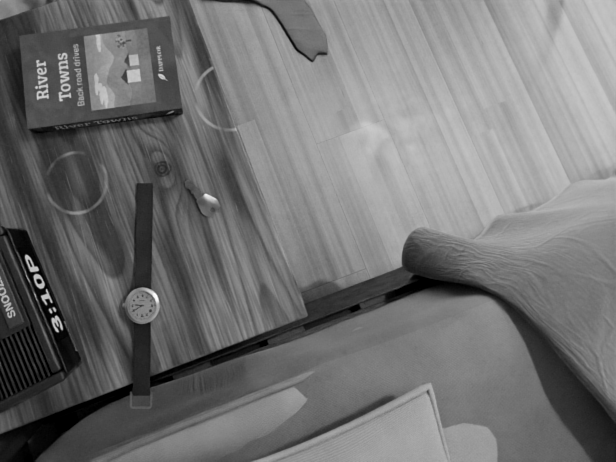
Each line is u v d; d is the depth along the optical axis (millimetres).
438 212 1098
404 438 473
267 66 1149
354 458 462
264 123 1128
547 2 1172
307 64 1149
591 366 518
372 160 1115
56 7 530
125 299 484
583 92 1139
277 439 543
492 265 623
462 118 1130
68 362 426
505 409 547
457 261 677
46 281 468
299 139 1123
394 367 549
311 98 1137
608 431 541
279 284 486
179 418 579
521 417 545
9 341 415
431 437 477
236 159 505
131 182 501
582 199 843
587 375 514
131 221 496
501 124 1128
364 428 488
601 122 1128
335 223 1094
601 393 508
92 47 500
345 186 1106
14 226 495
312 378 563
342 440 482
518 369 546
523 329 554
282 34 1160
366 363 556
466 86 1141
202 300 484
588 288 547
